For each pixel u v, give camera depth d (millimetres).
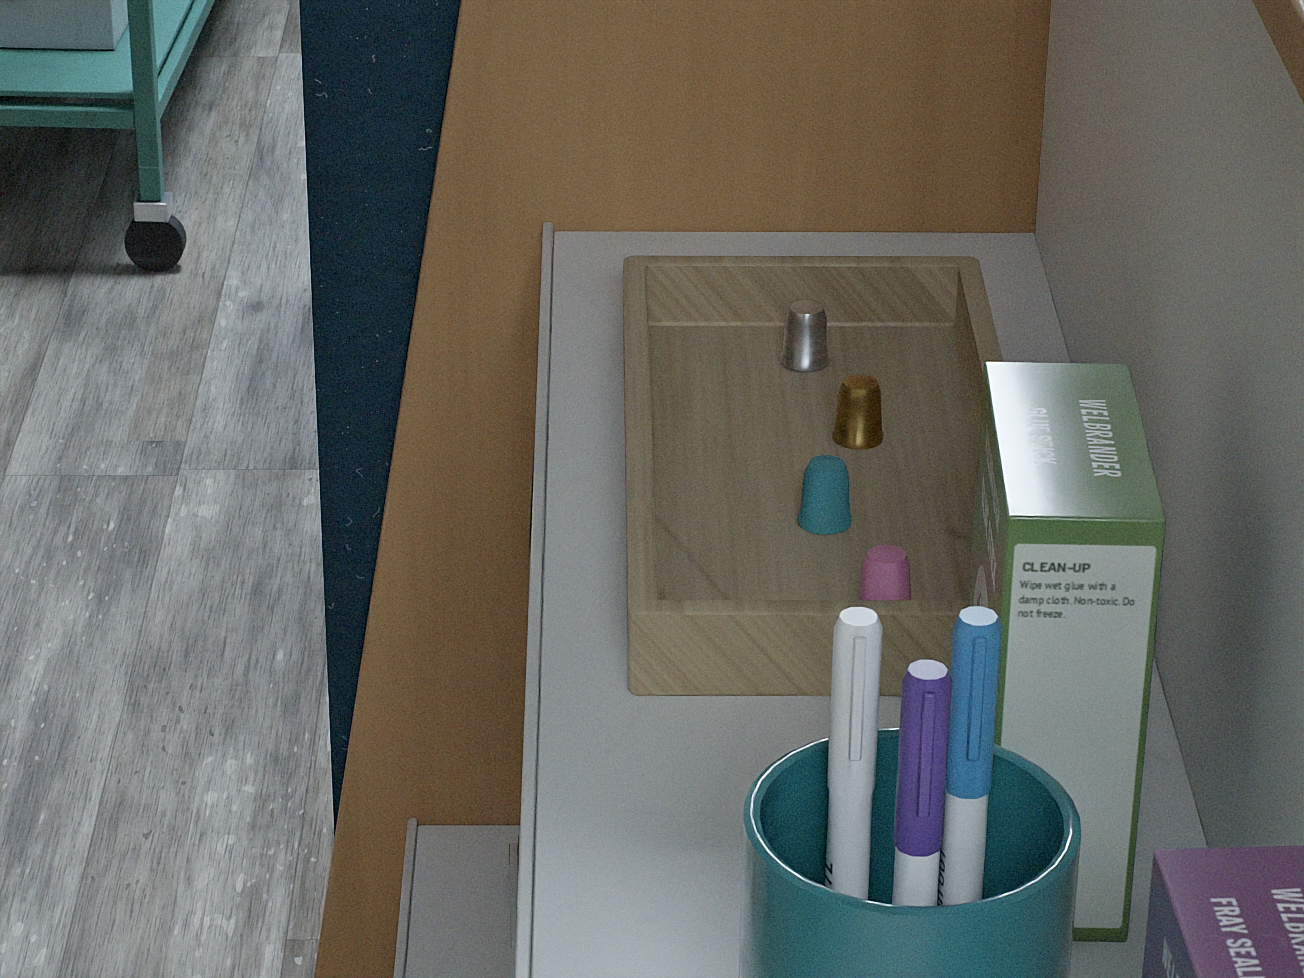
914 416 1166
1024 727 871
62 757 3007
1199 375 961
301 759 3007
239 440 3556
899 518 1101
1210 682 943
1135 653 860
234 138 4302
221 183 4171
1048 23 1282
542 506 1110
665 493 1115
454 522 1381
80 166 4216
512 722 1427
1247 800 889
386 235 1342
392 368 1370
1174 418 1002
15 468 3496
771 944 784
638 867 932
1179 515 993
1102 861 890
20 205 4105
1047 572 849
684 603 1002
